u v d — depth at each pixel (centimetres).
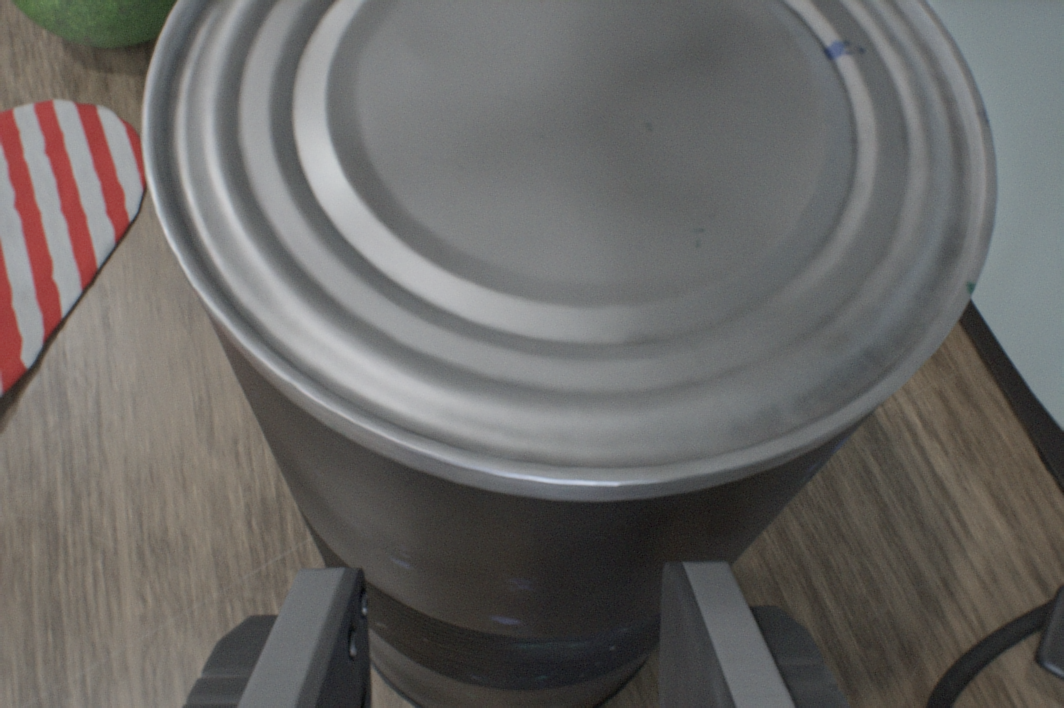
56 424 29.5
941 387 32.7
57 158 34.2
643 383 9.4
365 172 10.4
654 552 11.4
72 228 32.8
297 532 28.5
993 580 29.4
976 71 28.8
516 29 11.7
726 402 9.3
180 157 10.4
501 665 17.5
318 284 9.7
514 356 9.4
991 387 32.9
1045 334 28.7
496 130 10.9
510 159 10.7
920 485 30.8
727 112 11.3
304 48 11.3
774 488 10.7
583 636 15.3
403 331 9.5
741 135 11.1
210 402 30.3
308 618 9.3
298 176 10.4
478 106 11.0
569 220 10.3
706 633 9.0
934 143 11.2
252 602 27.4
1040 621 28.3
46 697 25.7
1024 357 29.8
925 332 9.9
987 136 11.2
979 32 28.3
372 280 9.8
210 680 9.0
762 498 10.9
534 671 17.8
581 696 22.3
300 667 8.5
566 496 9.2
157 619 26.9
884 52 11.9
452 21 11.7
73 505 28.3
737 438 9.2
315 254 9.8
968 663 27.2
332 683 8.7
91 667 26.2
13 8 37.9
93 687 25.9
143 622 26.9
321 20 11.6
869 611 28.7
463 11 11.8
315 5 11.6
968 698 27.6
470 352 9.4
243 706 8.0
